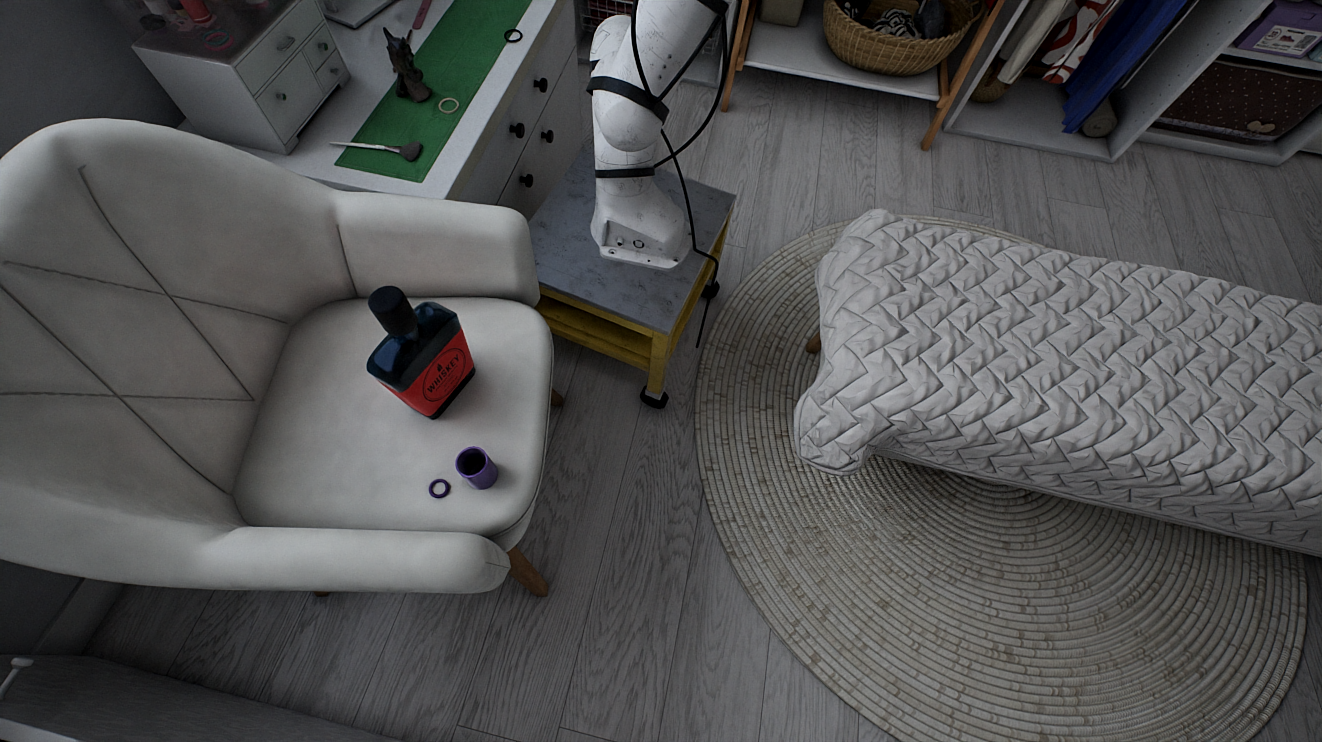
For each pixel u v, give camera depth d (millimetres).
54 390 601
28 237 589
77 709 718
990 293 1023
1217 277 1694
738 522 1248
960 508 1290
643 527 1240
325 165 983
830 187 1796
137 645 1080
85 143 640
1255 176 1933
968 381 928
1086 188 1858
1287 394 953
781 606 1168
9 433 547
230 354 807
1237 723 1108
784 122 1941
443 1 1246
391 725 1039
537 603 1153
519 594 1160
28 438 561
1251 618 1210
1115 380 945
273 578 580
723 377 1431
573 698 1075
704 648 1129
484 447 815
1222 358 978
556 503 1256
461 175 1002
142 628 1094
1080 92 1847
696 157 1832
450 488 786
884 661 1127
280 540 595
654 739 1050
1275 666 1162
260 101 907
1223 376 962
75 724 662
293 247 847
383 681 1072
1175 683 1138
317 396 854
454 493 783
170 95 925
